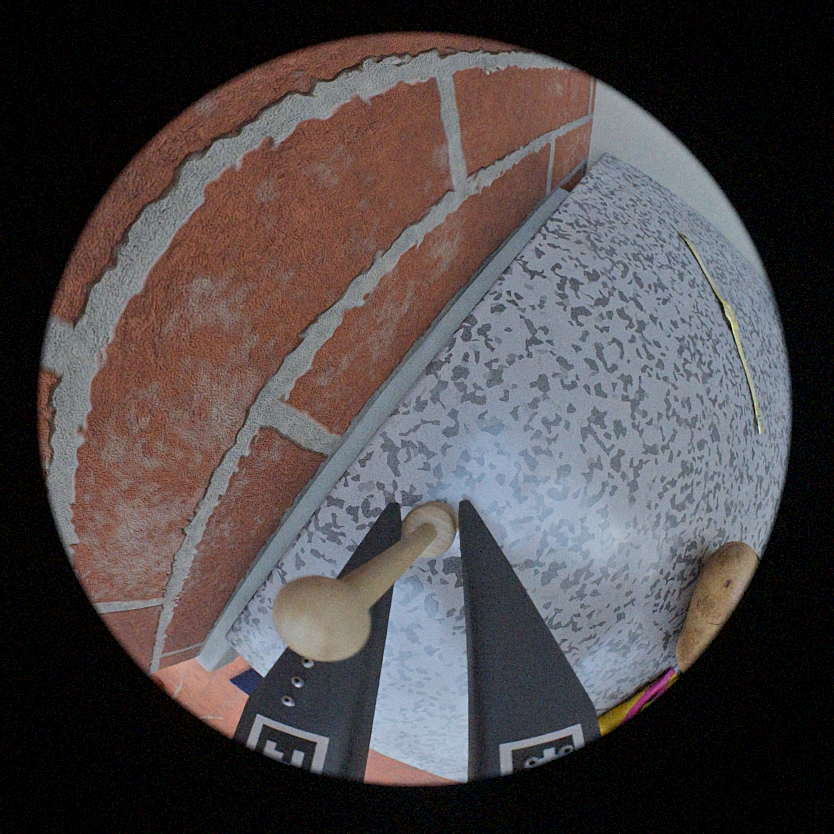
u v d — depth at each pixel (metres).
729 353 0.107
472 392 0.139
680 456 0.107
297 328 0.092
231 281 0.060
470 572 0.072
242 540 0.135
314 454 0.153
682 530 0.096
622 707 0.058
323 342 0.108
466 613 0.066
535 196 0.171
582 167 0.210
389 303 0.127
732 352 0.106
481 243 0.157
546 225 0.155
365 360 0.141
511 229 0.177
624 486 0.113
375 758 0.591
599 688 0.077
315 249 0.077
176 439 0.070
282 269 0.072
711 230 0.126
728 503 0.087
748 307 0.103
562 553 0.113
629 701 0.059
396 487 0.135
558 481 0.121
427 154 0.078
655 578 0.094
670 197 0.144
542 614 0.106
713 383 0.108
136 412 0.052
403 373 0.180
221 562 0.126
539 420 0.130
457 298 0.180
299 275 0.079
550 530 0.117
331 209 0.070
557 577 0.110
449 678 0.104
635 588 0.096
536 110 0.087
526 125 0.096
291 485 0.151
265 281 0.070
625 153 0.155
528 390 0.134
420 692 0.103
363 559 0.079
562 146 0.142
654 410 0.117
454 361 0.144
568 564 0.110
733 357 0.105
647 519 0.105
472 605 0.061
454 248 0.139
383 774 0.520
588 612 0.100
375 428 0.176
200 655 0.153
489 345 0.143
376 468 0.139
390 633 0.117
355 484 0.139
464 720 0.090
